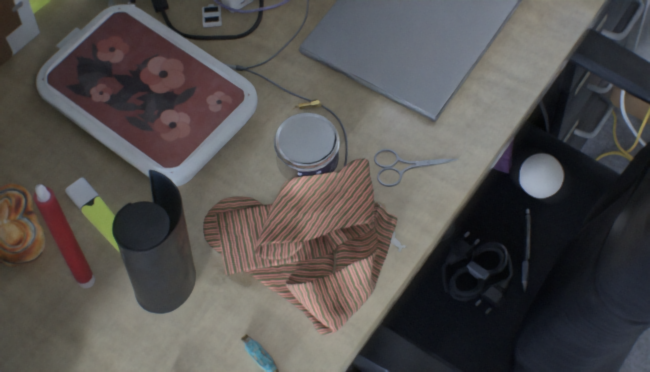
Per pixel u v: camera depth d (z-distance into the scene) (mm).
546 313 1469
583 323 1361
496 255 1825
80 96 1589
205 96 1585
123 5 1666
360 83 1638
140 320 1472
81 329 1467
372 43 1656
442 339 1757
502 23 1672
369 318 1470
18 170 1583
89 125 1566
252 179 1571
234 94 1586
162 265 1375
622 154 2437
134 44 1630
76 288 1495
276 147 1536
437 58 1642
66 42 1647
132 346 1455
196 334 1462
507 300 1786
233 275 1501
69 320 1473
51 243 1527
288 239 1508
